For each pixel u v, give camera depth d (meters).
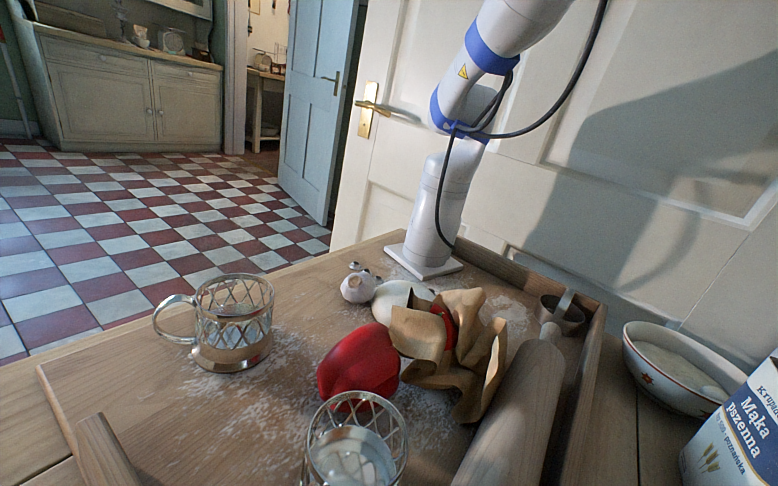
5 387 0.311
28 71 2.615
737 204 0.543
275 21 3.948
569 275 0.711
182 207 2.262
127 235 1.834
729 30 0.509
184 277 1.624
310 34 2.358
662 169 0.580
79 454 0.251
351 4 1.923
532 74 0.663
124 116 2.817
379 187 0.964
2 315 1.245
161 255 1.740
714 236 0.559
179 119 3.135
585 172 0.654
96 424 0.241
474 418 0.344
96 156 2.712
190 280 1.614
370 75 0.888
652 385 0.455
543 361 0.387
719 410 0.364
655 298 0.622
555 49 0.632
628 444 0.403
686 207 0.574
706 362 0.512
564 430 0.355
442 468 0.309
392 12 0.813
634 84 0.579
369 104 0.831
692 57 0.535
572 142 0.650
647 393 0.486
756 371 0.340
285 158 2.913
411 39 0.804
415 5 0.783
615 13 0.580
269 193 2.838
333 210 2.756
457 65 0.467
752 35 0.499
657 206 0.592
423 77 0.805
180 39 3.107
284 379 0.355
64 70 2.475
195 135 3.302
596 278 0.671
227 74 3.243
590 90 0.618
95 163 2.587
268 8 3.830
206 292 1.564
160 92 2.941
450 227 0.606
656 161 0.583
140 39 2.763
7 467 0.263
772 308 0.541
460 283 0.628
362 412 0.340
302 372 0.368
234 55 3.206
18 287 1.370
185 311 0.410
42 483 0.258
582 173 0.656
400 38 0.826
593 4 0.588
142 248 1.758
